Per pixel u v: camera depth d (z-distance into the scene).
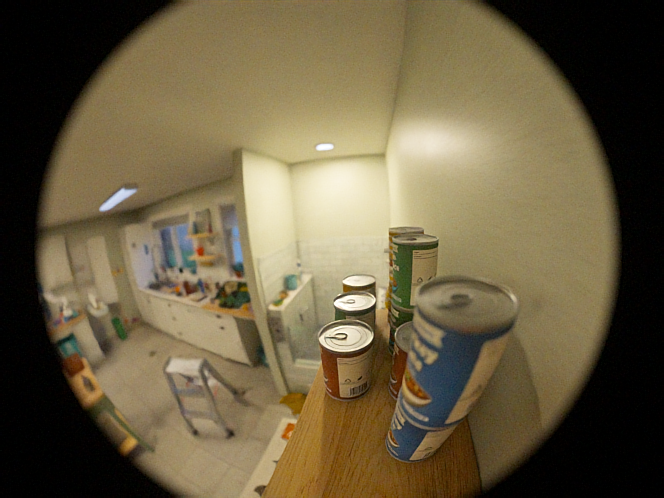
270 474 0.451
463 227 0.287
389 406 0.232
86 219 1.780
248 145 1.301
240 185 1.381
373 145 1.628
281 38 0.331
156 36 0.150
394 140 1.059
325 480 0.120
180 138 0.838
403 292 0.304
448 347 0.091
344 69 0.526
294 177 2.191
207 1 0.125
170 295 2.428
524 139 0.101
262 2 0.180
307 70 0.521
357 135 1.343
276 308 1.610
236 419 1.418
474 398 0.090
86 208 1.253
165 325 2.639
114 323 2.121
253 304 1.591
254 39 0.312
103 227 2.211
